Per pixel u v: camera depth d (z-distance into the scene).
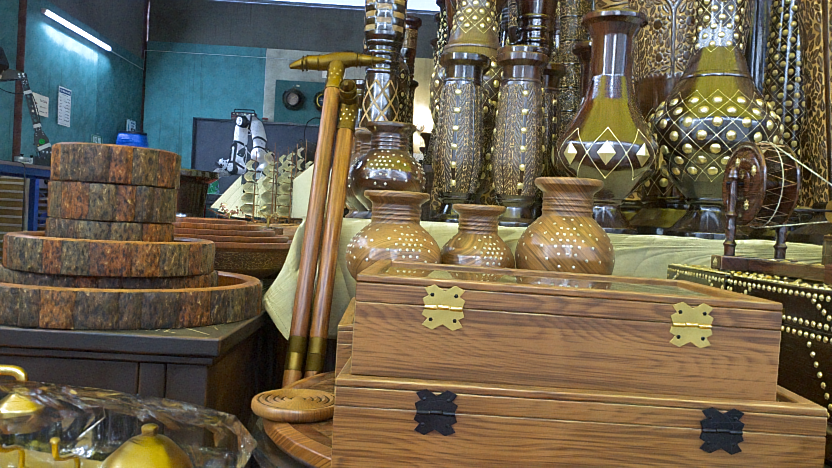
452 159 1.153
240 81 7.448
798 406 0.490
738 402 0.492
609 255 0.910
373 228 0.901
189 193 2.145
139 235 0.894
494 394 0.495
